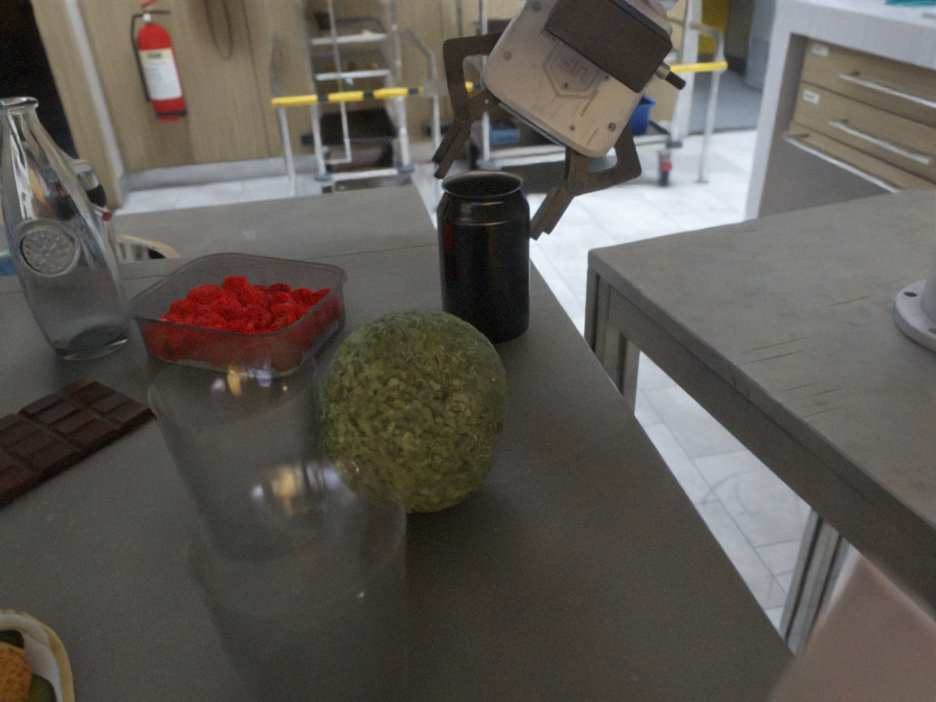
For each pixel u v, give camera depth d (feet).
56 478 1.471
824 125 6.448
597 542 1.272
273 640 1.128
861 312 1.809
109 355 1.869
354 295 2.100
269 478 1.446
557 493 1.379
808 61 6.544
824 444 1.412
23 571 1.266
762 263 2.061
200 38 11.252
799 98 6.736
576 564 1.232
